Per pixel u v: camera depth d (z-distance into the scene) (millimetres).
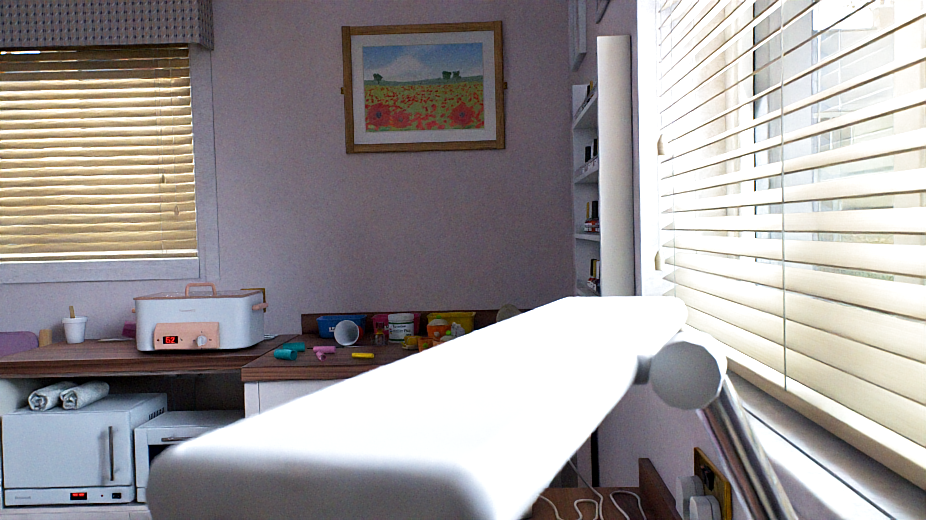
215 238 2887
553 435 178
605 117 1521
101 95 2911
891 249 656
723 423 277
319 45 2858
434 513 137
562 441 183
